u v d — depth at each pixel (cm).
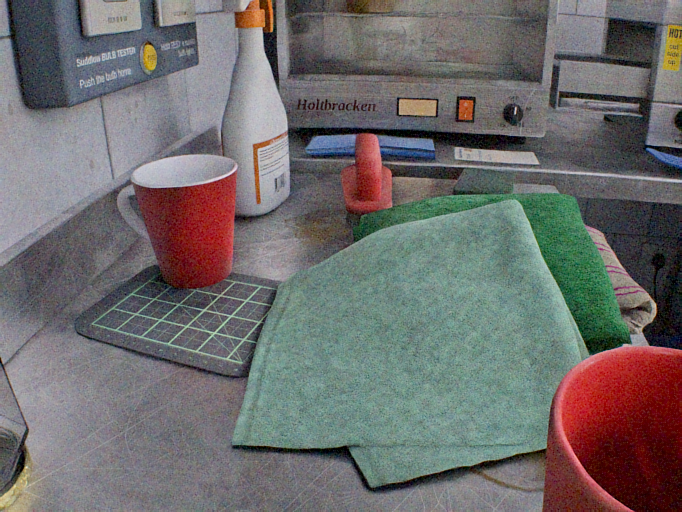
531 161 81.5
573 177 77.9
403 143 85.9
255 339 39.5
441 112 89.0
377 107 90.4
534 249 36.5
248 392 33.9
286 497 26.9
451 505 26.2
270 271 49.6
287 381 34.7
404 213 48.4
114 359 37.4
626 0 93.6
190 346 38.6
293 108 92.7
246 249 53.9
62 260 43.2
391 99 89.4
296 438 30.1
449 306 35.7
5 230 38.5
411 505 26.3
